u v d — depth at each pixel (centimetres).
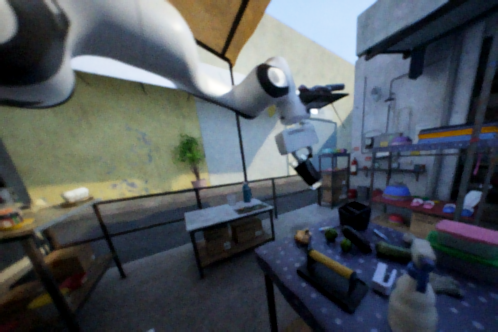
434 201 191.0
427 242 28.2
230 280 148.8
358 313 39.6
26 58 13.5
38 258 78.1
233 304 124.0
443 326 35.8
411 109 292.0
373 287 46.1
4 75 13.3
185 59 26.1
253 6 132.2
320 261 50.2
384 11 296.0
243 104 44.7
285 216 302.8
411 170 291.6
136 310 122.8
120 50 21.5
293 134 50.2
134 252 204.0
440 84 255.8
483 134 134.0
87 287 108.3
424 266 23.8
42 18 13.9
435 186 264.7
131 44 21.4
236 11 139.5
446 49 243.3
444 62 247.6
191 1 132.7
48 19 14.4
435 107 265.7
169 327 109.0
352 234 64.5
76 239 248.2
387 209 314.5
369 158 370.0
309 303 42.9
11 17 12.4
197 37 175.8
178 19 24.0
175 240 230.3
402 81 294.7
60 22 15.5
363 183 398.0
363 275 51.9
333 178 318.7
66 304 87.1
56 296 83.6
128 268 172.8
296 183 670.4
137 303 128.9
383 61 312.7
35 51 13.7
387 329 34.5
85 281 114.0
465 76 220.8
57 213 98.9
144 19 20.9
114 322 114.2
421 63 260.4
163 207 403.6
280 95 42.7
